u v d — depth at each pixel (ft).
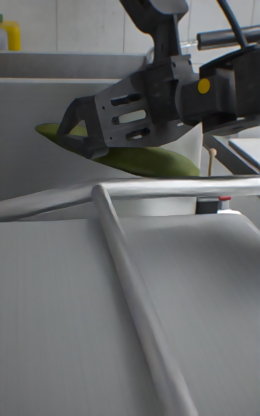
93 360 0.783
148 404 0.706
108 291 0.958
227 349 0.819
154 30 1.438
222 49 5.527
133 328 0.859
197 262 1.070
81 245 1.119
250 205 3.080
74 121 1.629
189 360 0.791
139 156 1.787
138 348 0.812
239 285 0.995
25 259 1.054
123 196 1.306
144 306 0.813
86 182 1.296
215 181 1.341
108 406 0.700
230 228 1.226
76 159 2.053
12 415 0.679
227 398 0.722
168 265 1.054
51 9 5.082
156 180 1.318
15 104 1.931
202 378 0.756
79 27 5.191
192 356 0.800
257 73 1.280
